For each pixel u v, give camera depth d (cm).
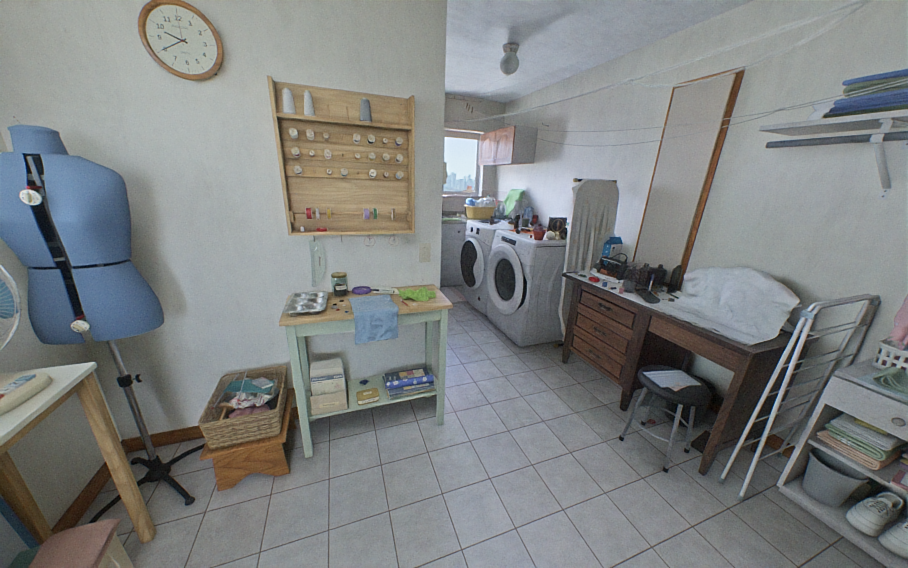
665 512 144.4
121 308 115.4
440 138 167.7
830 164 154.0
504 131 375.1
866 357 148.1
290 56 135.2
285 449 168.8
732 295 164.8
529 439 182.3
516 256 266.0
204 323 156.6
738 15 183.0
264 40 130.6
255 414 136.9
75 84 116.2
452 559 123.1
